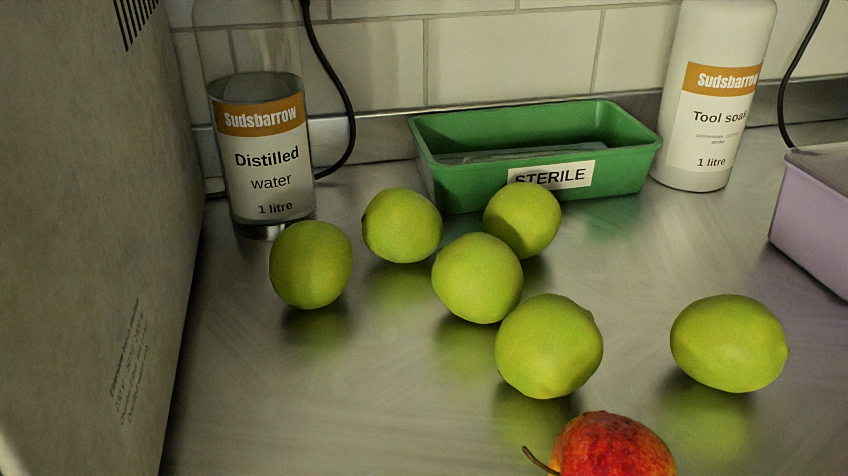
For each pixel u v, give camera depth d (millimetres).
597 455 309
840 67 799
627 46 725
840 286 512
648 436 322
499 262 462
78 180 287
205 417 417
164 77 495
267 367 456
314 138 703
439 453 392
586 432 321
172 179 482
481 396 431
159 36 494
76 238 276
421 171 675
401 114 708
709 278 543
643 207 645
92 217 299
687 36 607
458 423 412
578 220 624
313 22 643
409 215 522
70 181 277
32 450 215
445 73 699
